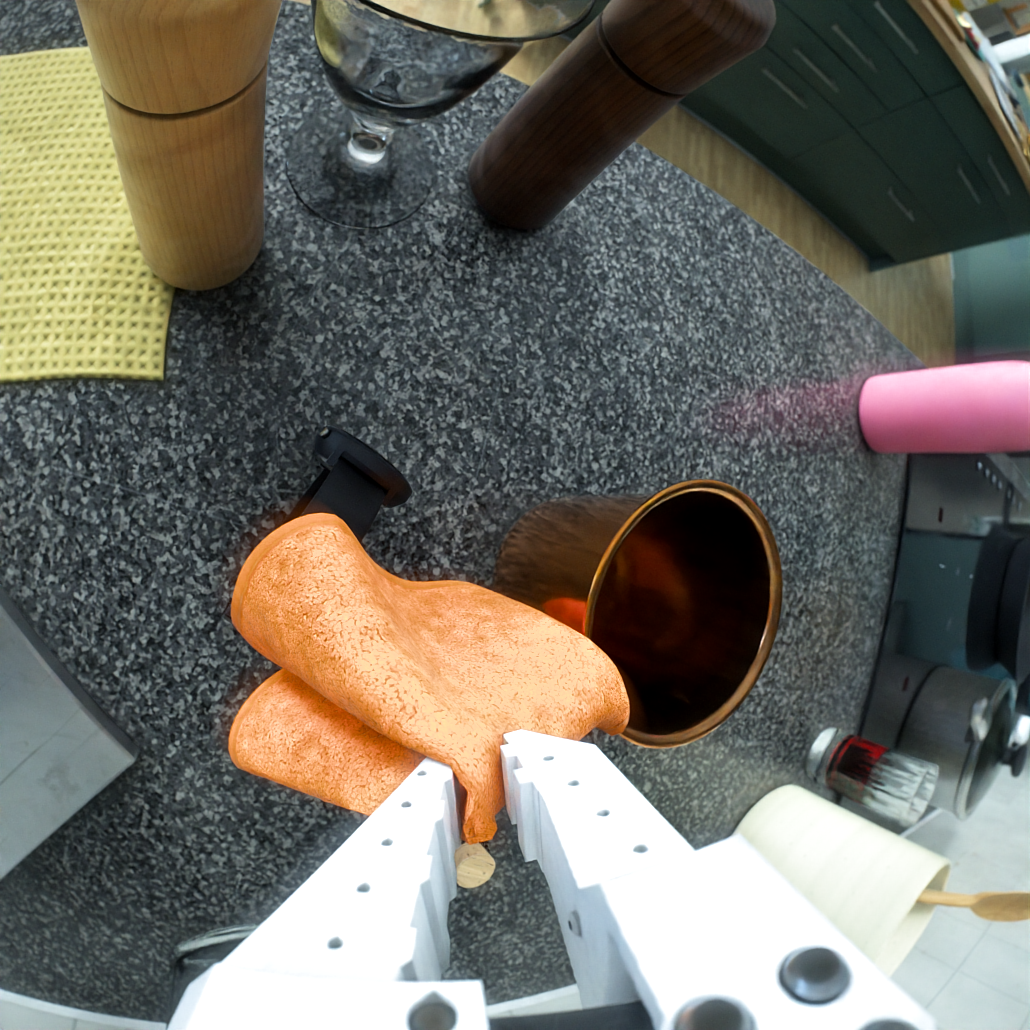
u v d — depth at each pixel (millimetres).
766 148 1520
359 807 108
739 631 201
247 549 212
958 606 536
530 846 82
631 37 127
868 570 421
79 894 173
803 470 366
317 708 140
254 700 150
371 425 232
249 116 106
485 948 275
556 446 273
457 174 239
